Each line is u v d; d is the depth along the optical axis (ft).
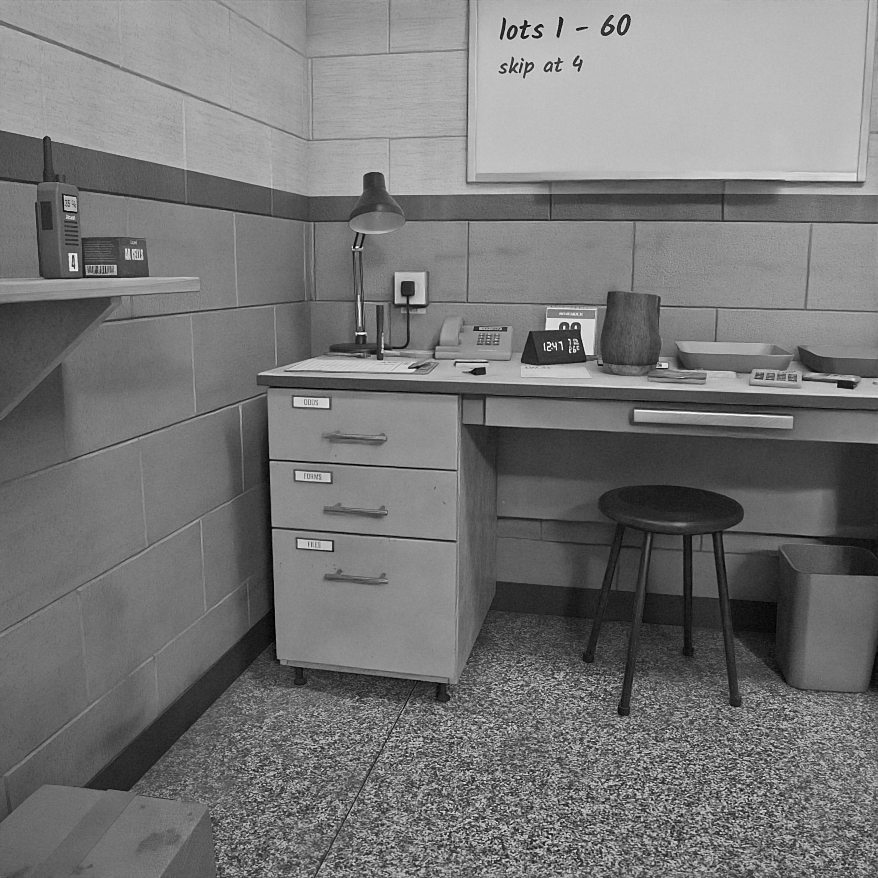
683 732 6.019
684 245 7.239
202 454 6.092
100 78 4.665
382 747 5.841
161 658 5.646
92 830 3.868
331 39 7.529
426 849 4.774
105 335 4.866
